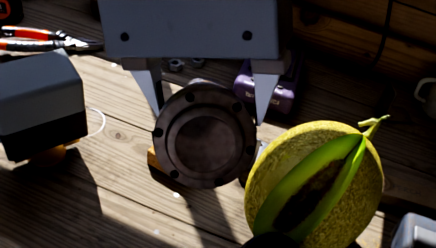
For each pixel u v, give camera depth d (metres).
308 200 0.479
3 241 0.458
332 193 0.425
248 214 0.452
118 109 0.634
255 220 0.443
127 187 0.532
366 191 0.404
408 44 0.756
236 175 0.319
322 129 0.432
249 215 0.450
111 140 0.586
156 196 0.528
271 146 0.456
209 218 0.515
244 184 0.562
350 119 0.694
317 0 0.833
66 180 0.524
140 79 0.328
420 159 0.646
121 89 0.668
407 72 0.789
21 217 0.474
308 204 0.479
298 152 0.418
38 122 0.460
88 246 0.462
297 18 0.805
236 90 0.665
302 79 0.757
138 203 0.518
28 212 0.481
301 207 0.483
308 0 0.840
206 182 0.319
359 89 0.762
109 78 0.684
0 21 0.765
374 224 0.541
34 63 0.468
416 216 0.454
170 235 0.490
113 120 0.615
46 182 0.517
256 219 0.442
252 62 0.288
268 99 0.302
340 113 0.702
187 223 0.507
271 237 0.382
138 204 0.515
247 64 0.693
